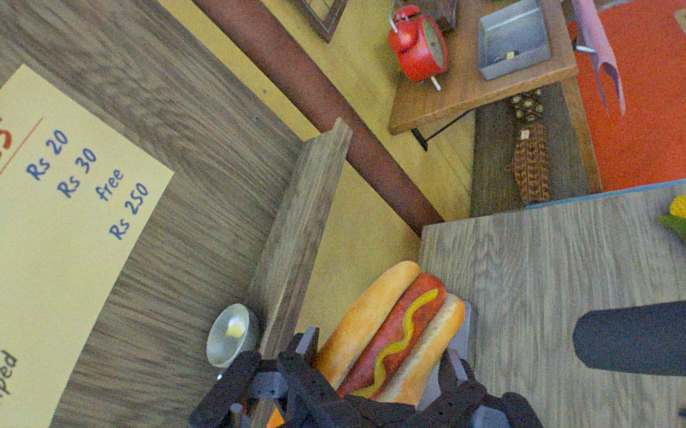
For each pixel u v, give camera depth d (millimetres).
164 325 306
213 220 360
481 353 442
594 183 673
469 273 511
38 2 252
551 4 577
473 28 686
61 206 256
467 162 1028
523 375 397
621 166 1172
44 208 247
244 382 148
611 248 405
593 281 400
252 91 424
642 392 314
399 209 681
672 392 295
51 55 260
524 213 504
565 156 879
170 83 343
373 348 200
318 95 511
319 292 480
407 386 190
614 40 1448
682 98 1124
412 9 592
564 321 399
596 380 347
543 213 486
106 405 258
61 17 267
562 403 357
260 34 441
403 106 693
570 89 520
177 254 325
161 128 330
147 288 300
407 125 666
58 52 264
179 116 346
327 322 484
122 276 285
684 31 1218
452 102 607
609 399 330
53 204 252
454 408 137
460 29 713
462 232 555
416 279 213
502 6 664
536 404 373
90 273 266
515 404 151
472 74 613
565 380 367
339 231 532
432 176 822
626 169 1155
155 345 297
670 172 1049
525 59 525
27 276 232
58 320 244
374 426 131
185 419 305
